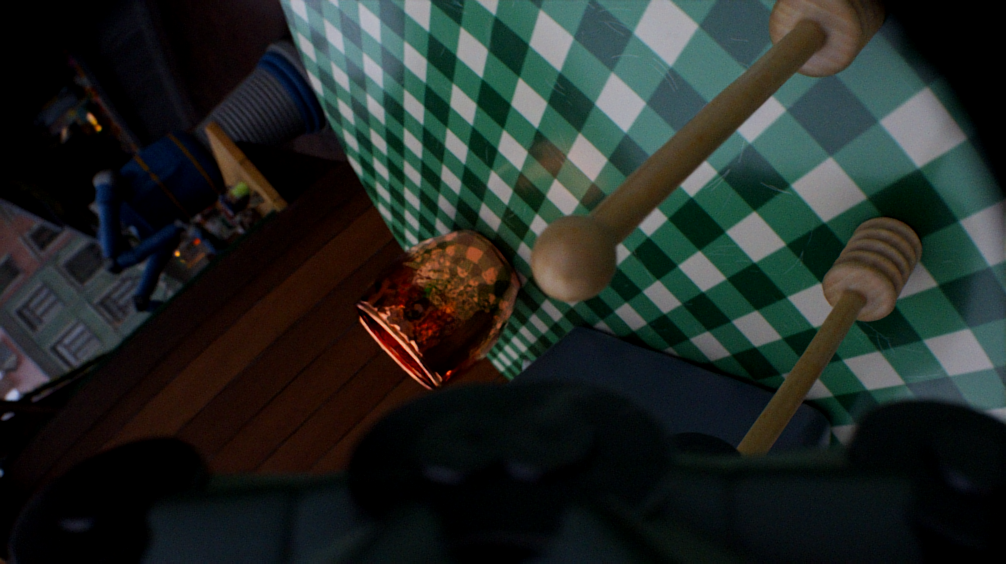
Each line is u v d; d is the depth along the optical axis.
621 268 0.243
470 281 0.302
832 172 0.129
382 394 1.560
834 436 0.213
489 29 0.183
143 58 4.871
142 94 5.463
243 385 1.390
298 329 1.438
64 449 1.195
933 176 0.107
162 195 2.471
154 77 5.365
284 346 1.427
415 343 0.293
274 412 1.434
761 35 0.115
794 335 0.189
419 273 0.298
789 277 0.170
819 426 0.198
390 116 0.296
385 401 1.568
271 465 1.443
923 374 0.152
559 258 0.064
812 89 0.116
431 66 0.228
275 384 1.427
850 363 0.176
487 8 0.175
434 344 0.296
